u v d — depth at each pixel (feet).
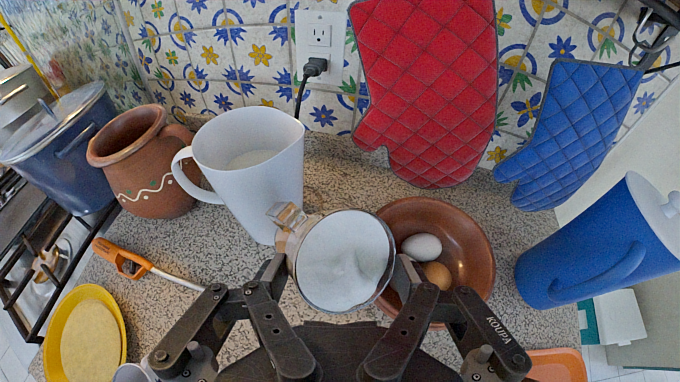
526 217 1.166
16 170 0.464
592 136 0.577
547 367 0.552
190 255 0.912
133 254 0.801
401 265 0.416
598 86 0.444
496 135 1.017
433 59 0.606
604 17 0.387
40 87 0.957
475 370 0.173
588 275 0.494
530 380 0.475
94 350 0.466
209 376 0.164
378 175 1.329
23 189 0.876
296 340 0.202
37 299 0.549
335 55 0.920
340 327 0.253
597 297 2.114
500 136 1.013
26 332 0.376
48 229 0.859
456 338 0.268
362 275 0.450
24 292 0.535
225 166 0.832
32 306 0.511
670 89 0.383
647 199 0.339
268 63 1.020
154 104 0.807
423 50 0.592
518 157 0.814
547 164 0.768
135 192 0.709
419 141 0.888
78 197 0.777
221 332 0.275
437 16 0.499
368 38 0.616
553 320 0.718
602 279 0.356
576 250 0.567
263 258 0.949
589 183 1.017
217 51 1.002
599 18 0.401
